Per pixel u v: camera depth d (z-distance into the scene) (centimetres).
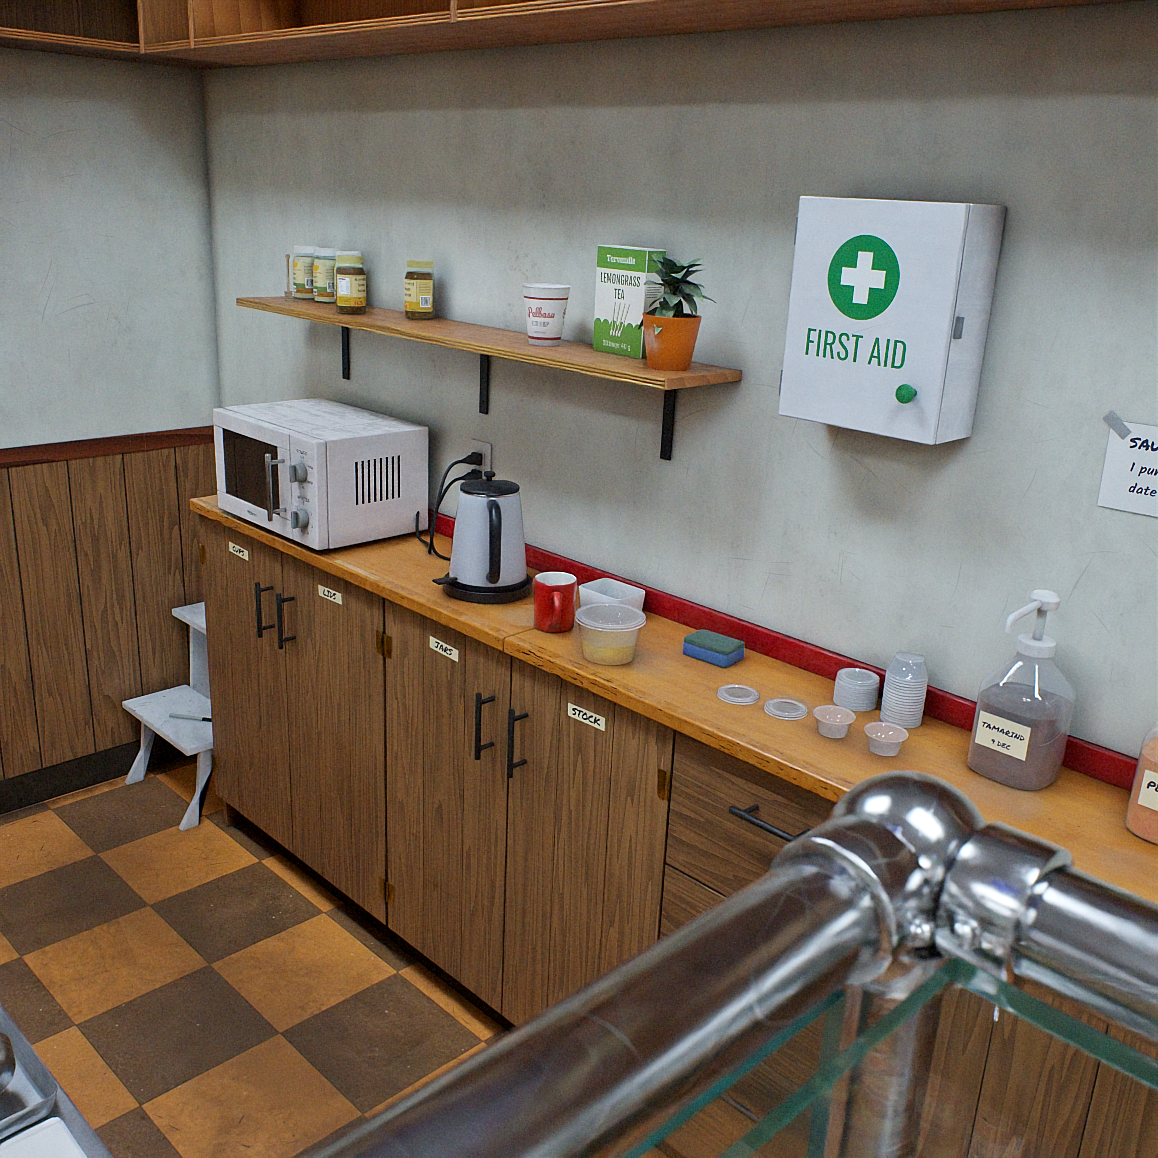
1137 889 140.8
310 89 274.8
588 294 223.4
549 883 217.5
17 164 282.0
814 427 192.6
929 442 165.0
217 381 333.8
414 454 260.3
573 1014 23.4
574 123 217.4
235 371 326.3
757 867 178.9
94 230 298.8
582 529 237.4
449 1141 20.3
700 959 25.3
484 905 234.4
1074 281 158.1
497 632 212.1
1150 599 159.1
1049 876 29.1
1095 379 158.6
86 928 274.9
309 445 242.9
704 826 185.4
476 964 240.7
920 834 30.4
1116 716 165.7
